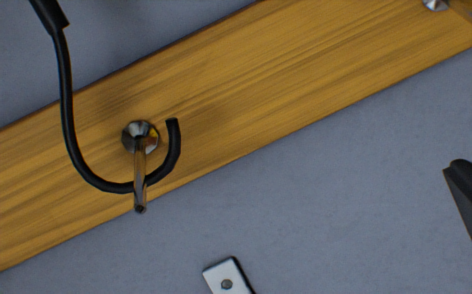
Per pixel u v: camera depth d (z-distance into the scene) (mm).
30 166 392
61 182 396
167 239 426
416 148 416
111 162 394
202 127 390
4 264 410
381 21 377
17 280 429
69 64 340
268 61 381
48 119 385
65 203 400
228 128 391
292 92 387
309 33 377
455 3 350
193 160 396
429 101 407
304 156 414
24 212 400
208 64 380
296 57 381
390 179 421
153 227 423
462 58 401
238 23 374
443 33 381
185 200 419
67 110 345
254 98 387
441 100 408
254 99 387
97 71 392
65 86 341
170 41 389
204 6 384
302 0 372
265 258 433
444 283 445
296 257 434
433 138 415
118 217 420
